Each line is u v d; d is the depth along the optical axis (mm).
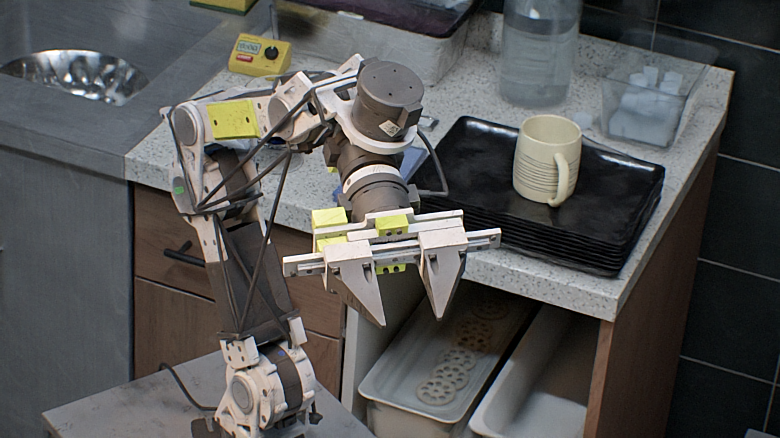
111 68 3129
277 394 1995
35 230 2806
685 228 2839
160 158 2639
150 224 2708
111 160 2654
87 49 3186
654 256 2633
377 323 1647
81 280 2817
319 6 2869
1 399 3013
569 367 2951
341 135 1766
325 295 2639
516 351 2816
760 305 3065
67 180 2733
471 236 1702
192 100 1979
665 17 2891
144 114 2756
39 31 3210
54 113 2740
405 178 2605
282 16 2913
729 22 2852
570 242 2434
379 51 2874
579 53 2935
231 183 1967
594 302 2435
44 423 2199
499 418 2765
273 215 1860
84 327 2861
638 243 2535
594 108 2857
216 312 2737
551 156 2472
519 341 2981
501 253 2490
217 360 2309
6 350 2955
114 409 2213
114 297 2806
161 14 3088
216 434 2170
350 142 1758
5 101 2760
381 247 1688
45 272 2839
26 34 3221
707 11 2858
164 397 2239
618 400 2670
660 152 2754
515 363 2795
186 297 2747
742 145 2941
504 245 2483
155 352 2825
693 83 2880
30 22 3208
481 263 2479
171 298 2760
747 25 2842
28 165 2750
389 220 1682
